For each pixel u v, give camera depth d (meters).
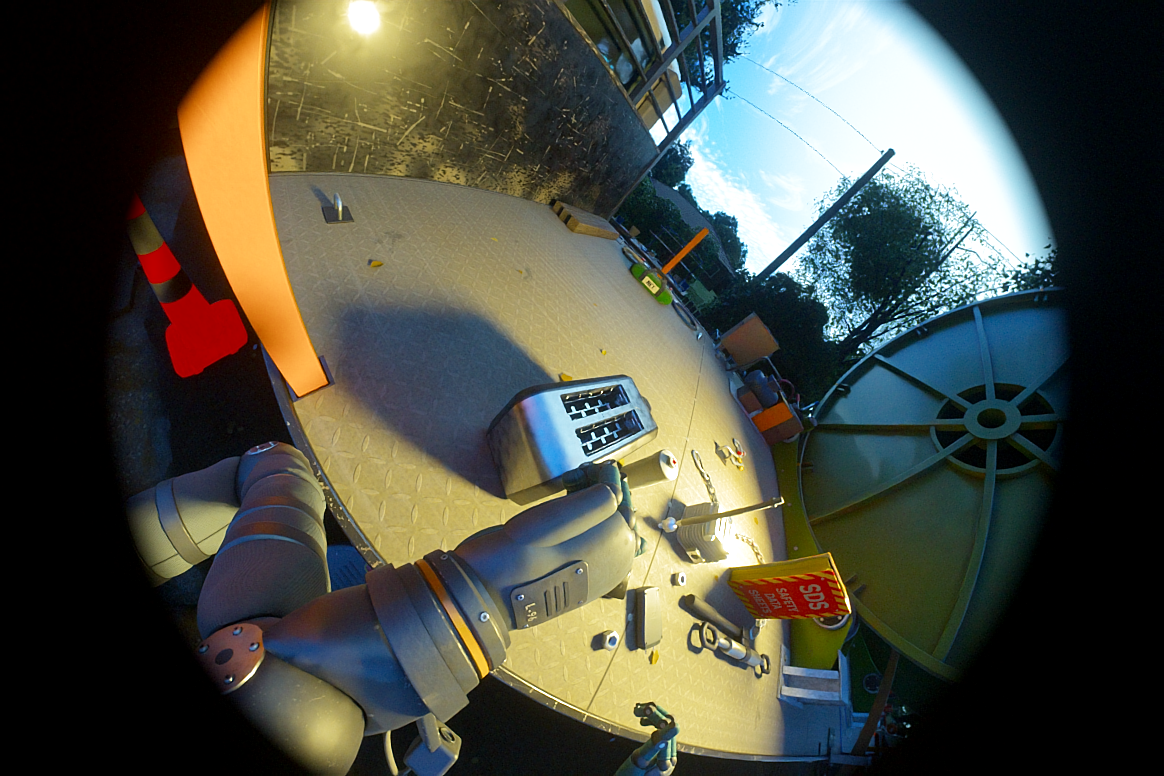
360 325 0.326
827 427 1.288
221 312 0.500
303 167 0.331
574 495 0.115
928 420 0.618
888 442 0.810
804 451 1.339
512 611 0.073
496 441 0.334
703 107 1.215
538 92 0.646
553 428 0.274
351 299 0.332
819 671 0.308
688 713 0.226
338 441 0.231
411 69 0.331
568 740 0.488
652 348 1.030
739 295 5.428
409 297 0.421
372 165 0.498
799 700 0.308
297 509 0.078
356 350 0.304
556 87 0.662
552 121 0.818
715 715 0.234
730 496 0.778
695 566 0.486
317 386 0.237
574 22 0.417
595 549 0.100
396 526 0.229
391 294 0.395
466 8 0.252
